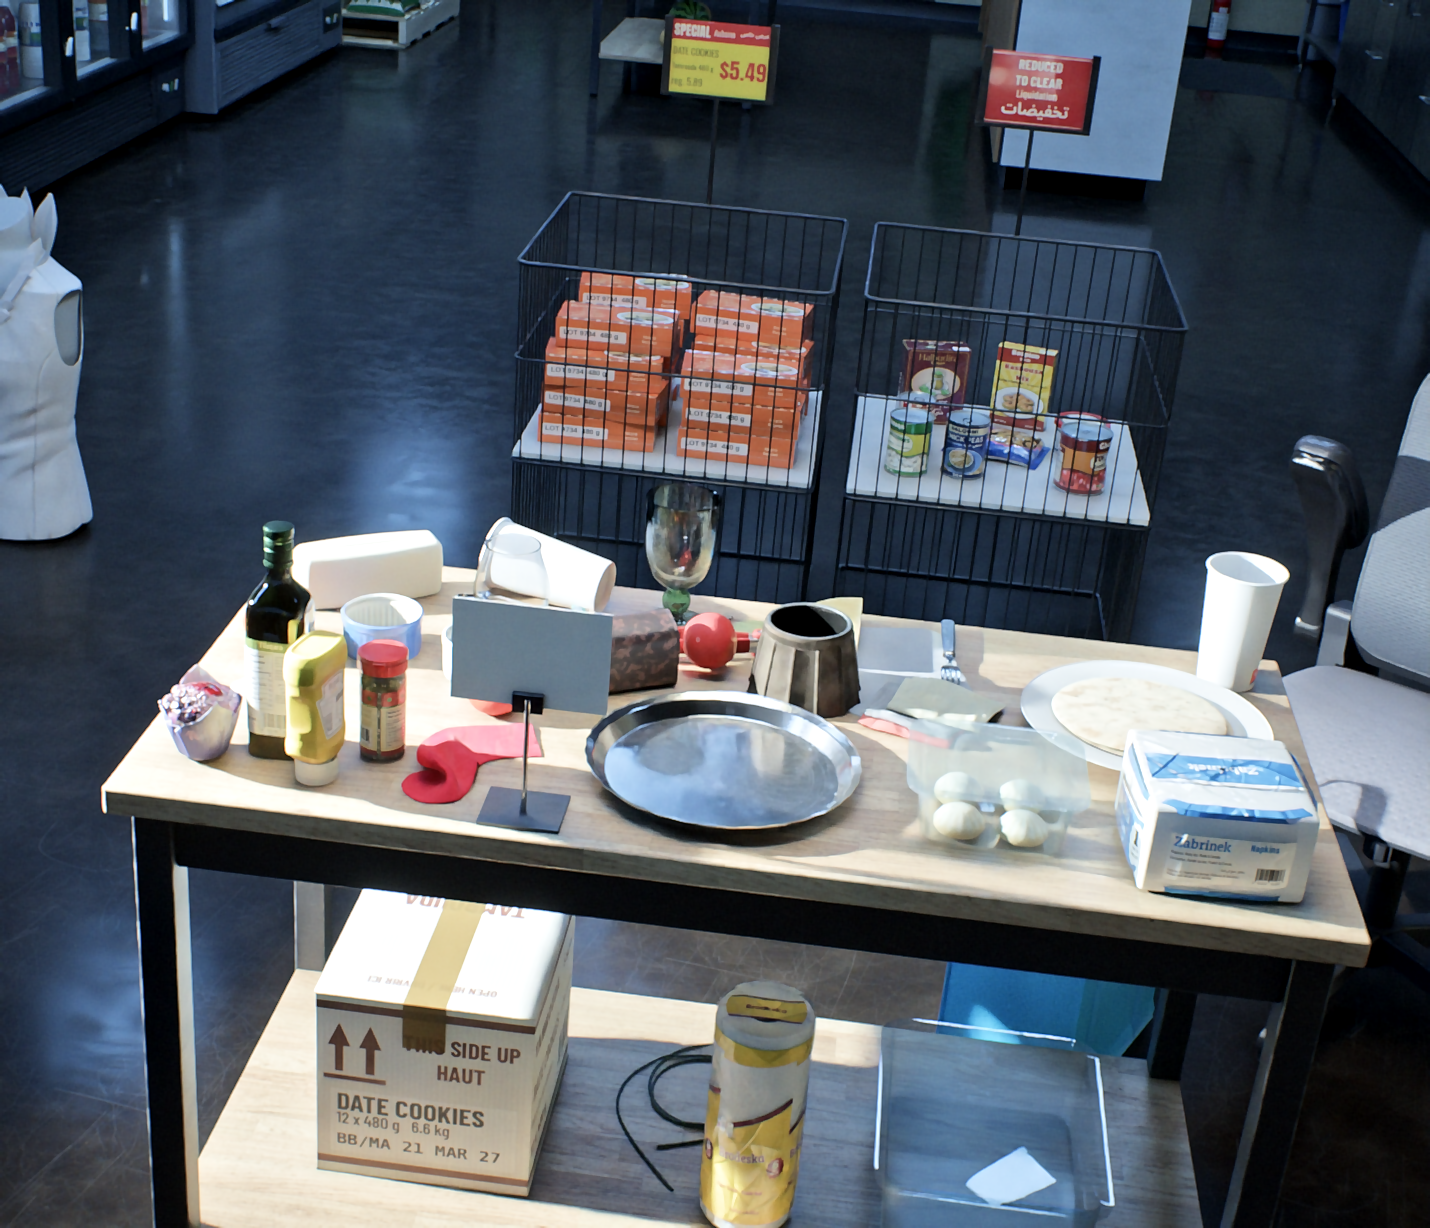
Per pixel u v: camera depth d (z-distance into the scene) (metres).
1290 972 1.900
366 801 1.941
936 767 2.090
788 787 2.024
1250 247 7.673
